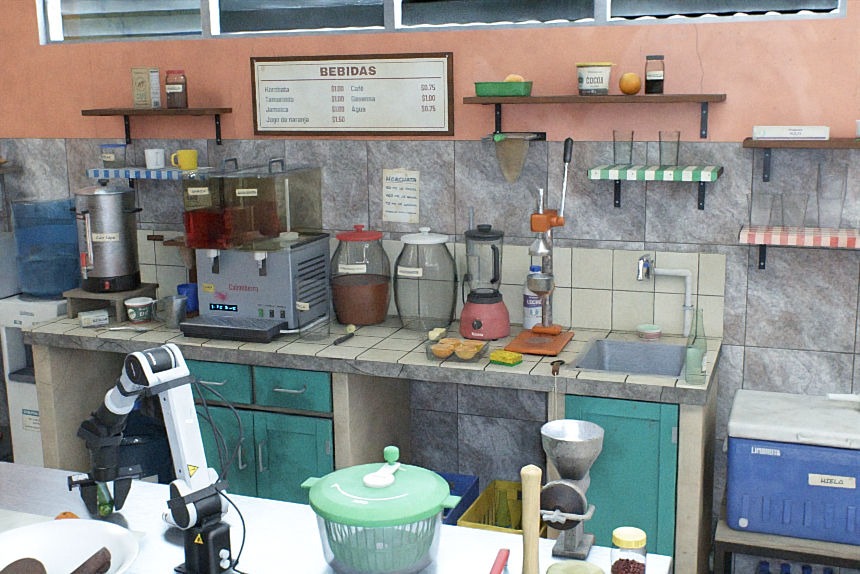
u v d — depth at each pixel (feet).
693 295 11.752
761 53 11.052
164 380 6.267
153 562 6.500
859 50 10.715
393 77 12.489
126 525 7.048
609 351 11.682
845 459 9.826
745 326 11.671
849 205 11.041
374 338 11.979
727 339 11.770
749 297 11.593
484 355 11.170
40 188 14.758
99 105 14.132
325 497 6.190
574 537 6.463
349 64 12.655
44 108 14.462
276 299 12.212
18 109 14.622
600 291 12.123
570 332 11.782
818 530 10.073
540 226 11.138
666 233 11.777
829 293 11.286
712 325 11.743
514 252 12.400
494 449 13.061
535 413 12.770
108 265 12.974
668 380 10.147
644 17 16.712
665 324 11.929
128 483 7.165
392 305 13.106
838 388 11.448
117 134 14.121
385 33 12.489
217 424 12.053
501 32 11.991
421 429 13.369
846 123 10.894
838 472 9.882
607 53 11.616
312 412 11.651
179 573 6.349
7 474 8.006
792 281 11.397
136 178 14.153
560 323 12.371
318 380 11.459
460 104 12.333
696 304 11.760
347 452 11.593
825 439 9.858
